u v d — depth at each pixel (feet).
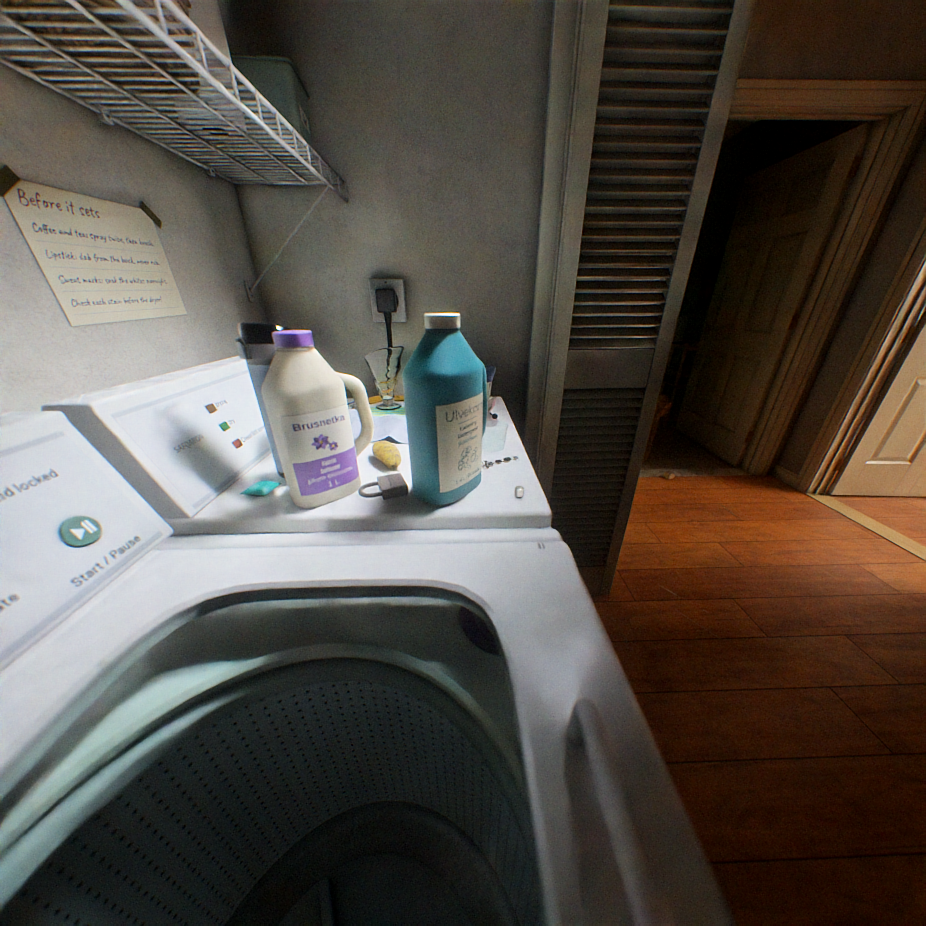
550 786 0.702
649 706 3.629
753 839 2.732
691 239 3.008
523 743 0.782
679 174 2.814
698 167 2.782
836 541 6.080
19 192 1.566
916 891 2.488
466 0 2.623
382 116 2.905
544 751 0.757
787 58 5.115
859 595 4.971
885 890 2.493
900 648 4.215
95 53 1.487
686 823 0.654
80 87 1.699
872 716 3.531
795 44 5.051
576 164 2.731
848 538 6.154
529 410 3.944
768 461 8.152
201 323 2.664
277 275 3.408
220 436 1.930
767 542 6.065
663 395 8.655
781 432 7.819
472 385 1.567
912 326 6.018
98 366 1.901
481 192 3.156
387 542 1.460
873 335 6.257
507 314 3.629
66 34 1.378
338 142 2.972
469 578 1.230
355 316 3.596
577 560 4.635
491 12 2.654
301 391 1.460
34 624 1.028
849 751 3.259
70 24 1.318
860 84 5.224
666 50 2.468
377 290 3.290
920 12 4.940
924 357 6.128
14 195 1.548
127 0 1.047
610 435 3.882
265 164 2.673
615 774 0.612
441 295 3.530
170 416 1.677
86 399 1.406
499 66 2.789
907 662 4.053
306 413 1.502
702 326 10.721
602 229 2.993
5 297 1.517
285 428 1.489
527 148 3.025
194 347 2.590
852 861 2.622
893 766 3.153
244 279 3.208
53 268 1.692
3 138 1.519
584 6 2.379
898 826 2.795
